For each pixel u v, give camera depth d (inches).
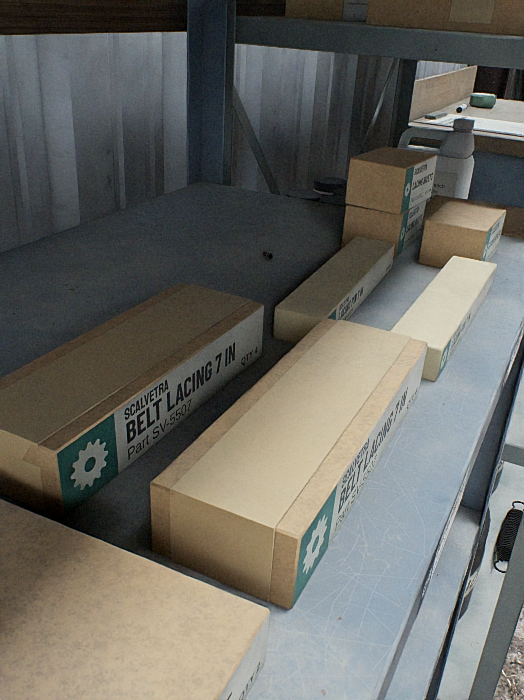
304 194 41.24
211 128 34.69
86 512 12.76
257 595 11.14
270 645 10.36
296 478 11.47
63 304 21.07
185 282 23.24
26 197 37.23
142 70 43.27
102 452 13.07
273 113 61.35
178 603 9.50
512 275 25.67
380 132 91.29
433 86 73.97
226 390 17.00
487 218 26.04
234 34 33.15
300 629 10.65
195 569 11.57
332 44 31.38
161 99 47.93
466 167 59.47
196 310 17.37
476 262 23.79
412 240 28.44
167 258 25.25
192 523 11.14
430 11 31.84
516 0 30.42
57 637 8.90
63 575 9.84
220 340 16.31
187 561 11.58
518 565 37.92
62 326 19.70
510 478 66.72
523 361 30.93
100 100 40.47
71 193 40.69
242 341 17.41
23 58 34.57
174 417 15.24
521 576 38.12
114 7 28.28
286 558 10.53
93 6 27.19
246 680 9.30
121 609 9.36
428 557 12.24
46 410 12.89
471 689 43.14
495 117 76.31
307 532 10.54
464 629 50.09
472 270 23.03
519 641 54.25
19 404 13.02
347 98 78.59
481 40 28.61
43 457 12.01
